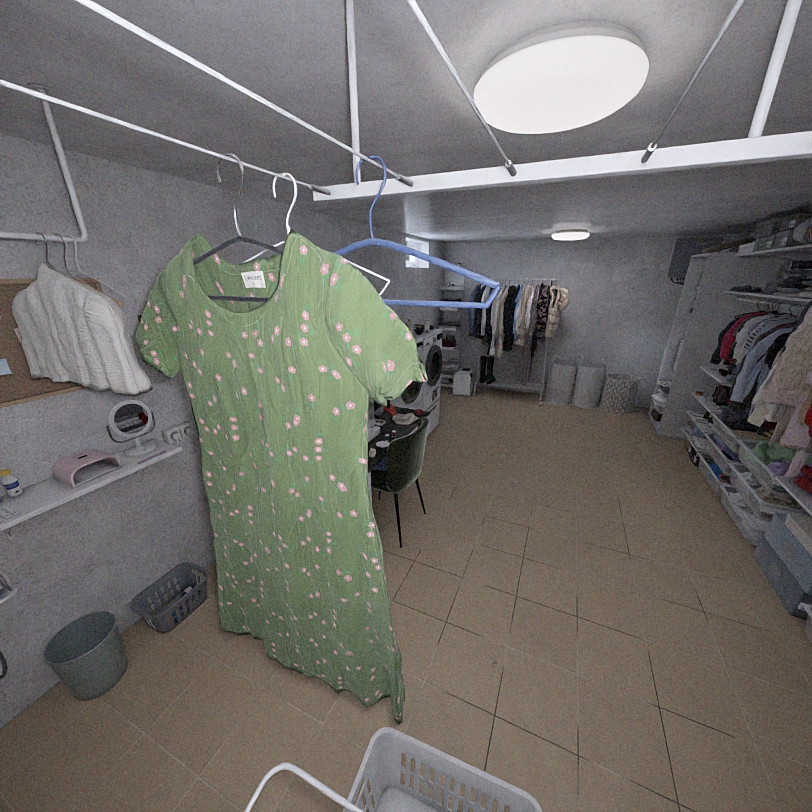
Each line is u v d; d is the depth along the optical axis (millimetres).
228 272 578
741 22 682
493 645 1810
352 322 463
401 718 752
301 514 659
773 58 421
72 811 1247
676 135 1233
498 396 5519
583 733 1463
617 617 1960
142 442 1798
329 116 1092
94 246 1518
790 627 1907
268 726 1483
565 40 678
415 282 4660
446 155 1446
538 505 2911
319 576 693
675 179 1798
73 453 1560
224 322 566
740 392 2465
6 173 1258
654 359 4825
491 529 2635
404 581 2186
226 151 1406
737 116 1084
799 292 2360
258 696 1589
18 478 1408
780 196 2177
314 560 690
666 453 3767
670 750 1412
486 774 1141
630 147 1350
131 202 1617
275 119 1114
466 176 588
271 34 720
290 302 503
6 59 806
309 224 2691
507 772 1348
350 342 475
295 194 587
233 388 623
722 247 3408
